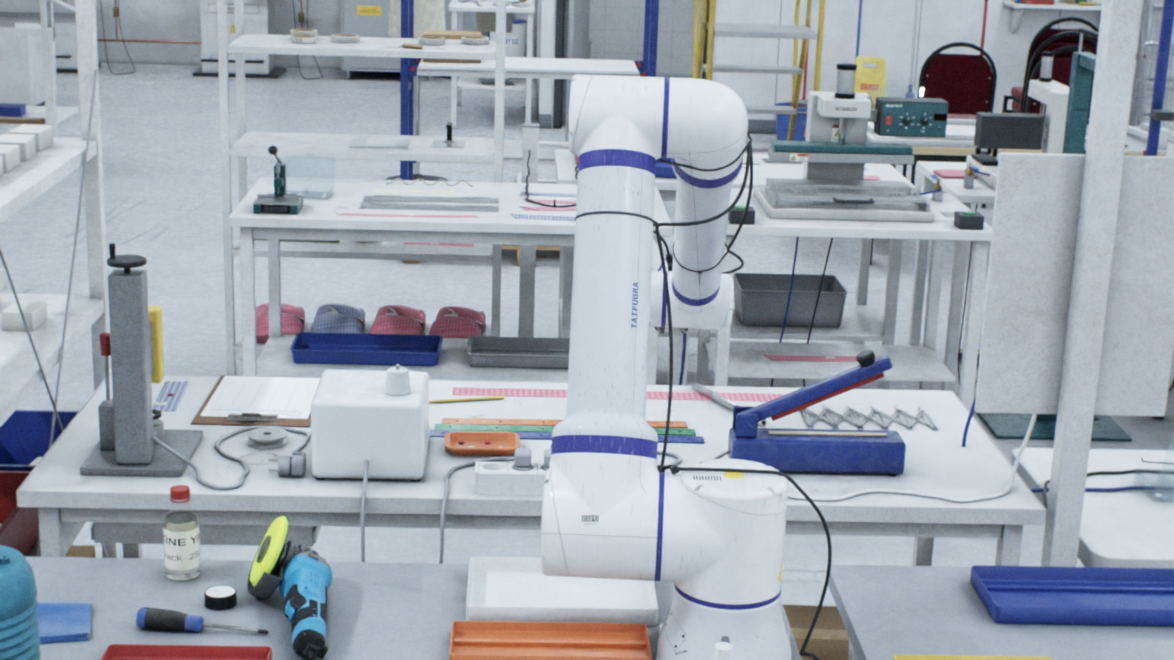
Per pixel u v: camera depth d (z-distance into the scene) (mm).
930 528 3135
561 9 12403
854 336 6513
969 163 6448
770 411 3215
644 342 2591
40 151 3659
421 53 6151
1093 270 3000
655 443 2572
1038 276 3052
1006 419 6345
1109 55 2899
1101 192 2963
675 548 2501
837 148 5894
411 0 9201
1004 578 2950
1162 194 3018
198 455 3233
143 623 2669
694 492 2504
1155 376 3108
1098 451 3687
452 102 12439
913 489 3170
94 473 3113
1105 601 2882
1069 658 2679
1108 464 3609
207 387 3633
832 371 6002
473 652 2632
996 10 12494
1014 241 3034
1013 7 12236
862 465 3221
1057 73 10023
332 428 3091
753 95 12617
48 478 3096
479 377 5867
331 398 3091
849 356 6180
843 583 2929
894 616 2808
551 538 2507
